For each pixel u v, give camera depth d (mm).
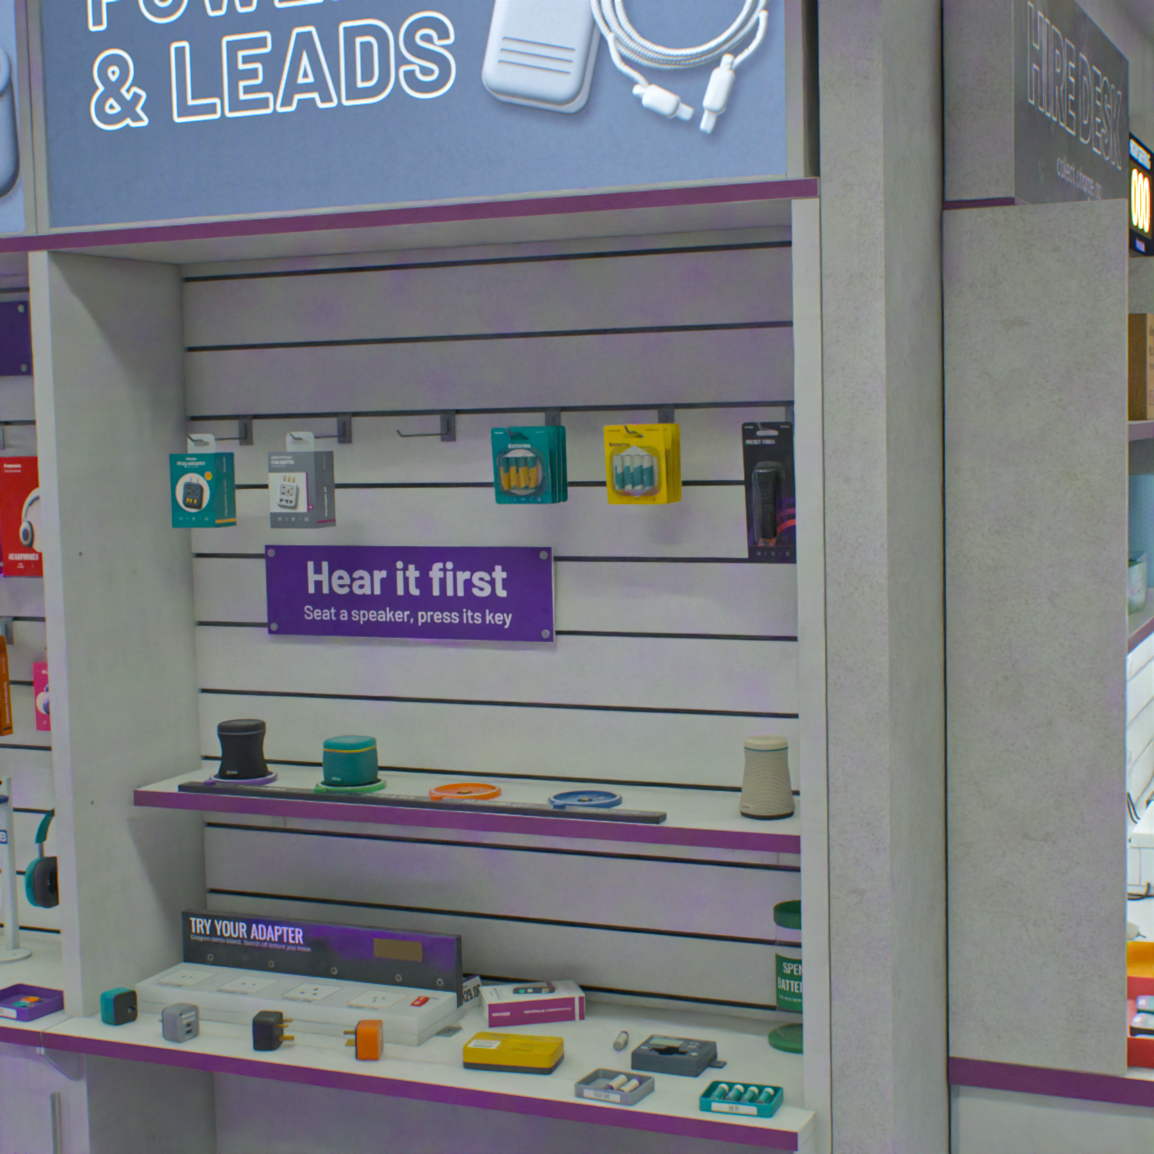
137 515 3107
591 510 2947
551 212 2558
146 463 3128
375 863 3157
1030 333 2626
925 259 2587
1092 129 3246
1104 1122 2691
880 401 2407
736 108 2453
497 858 3066
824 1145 2522
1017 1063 2723
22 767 3434
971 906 2730
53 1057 2949
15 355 3343
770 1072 2673
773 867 2893
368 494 3101
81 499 2977
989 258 2639
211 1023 2950
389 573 3084
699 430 2866
